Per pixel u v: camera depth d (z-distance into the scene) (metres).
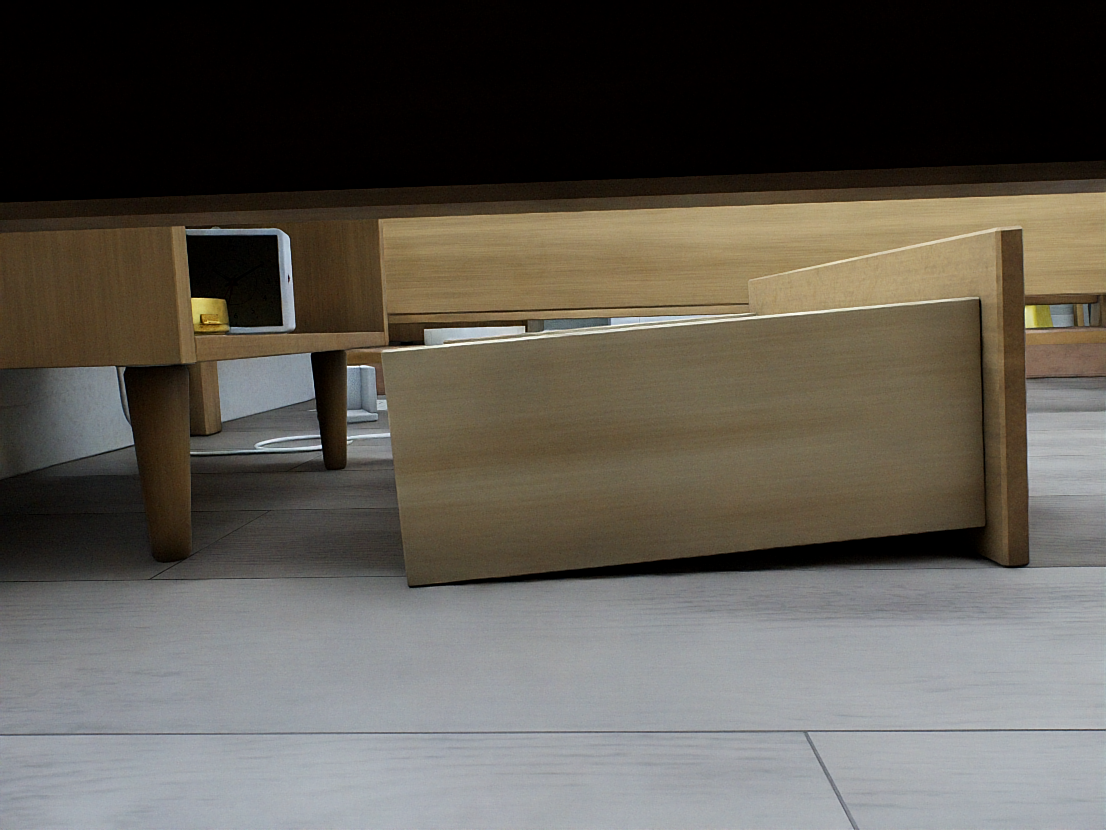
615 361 0.432
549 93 0.153
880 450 0.447
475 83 0.153
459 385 0.428
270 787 0.249
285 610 0.409
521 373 0.430
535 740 0.273
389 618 0.393
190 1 0.154
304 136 0.156
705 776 0.248
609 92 0.152
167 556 0.502
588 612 0.394
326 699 0.308
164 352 0.437
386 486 0.733
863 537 0.452
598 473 0.438
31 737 0.285
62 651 0.363
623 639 0.358
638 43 0.151
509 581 0.446
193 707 0.304
